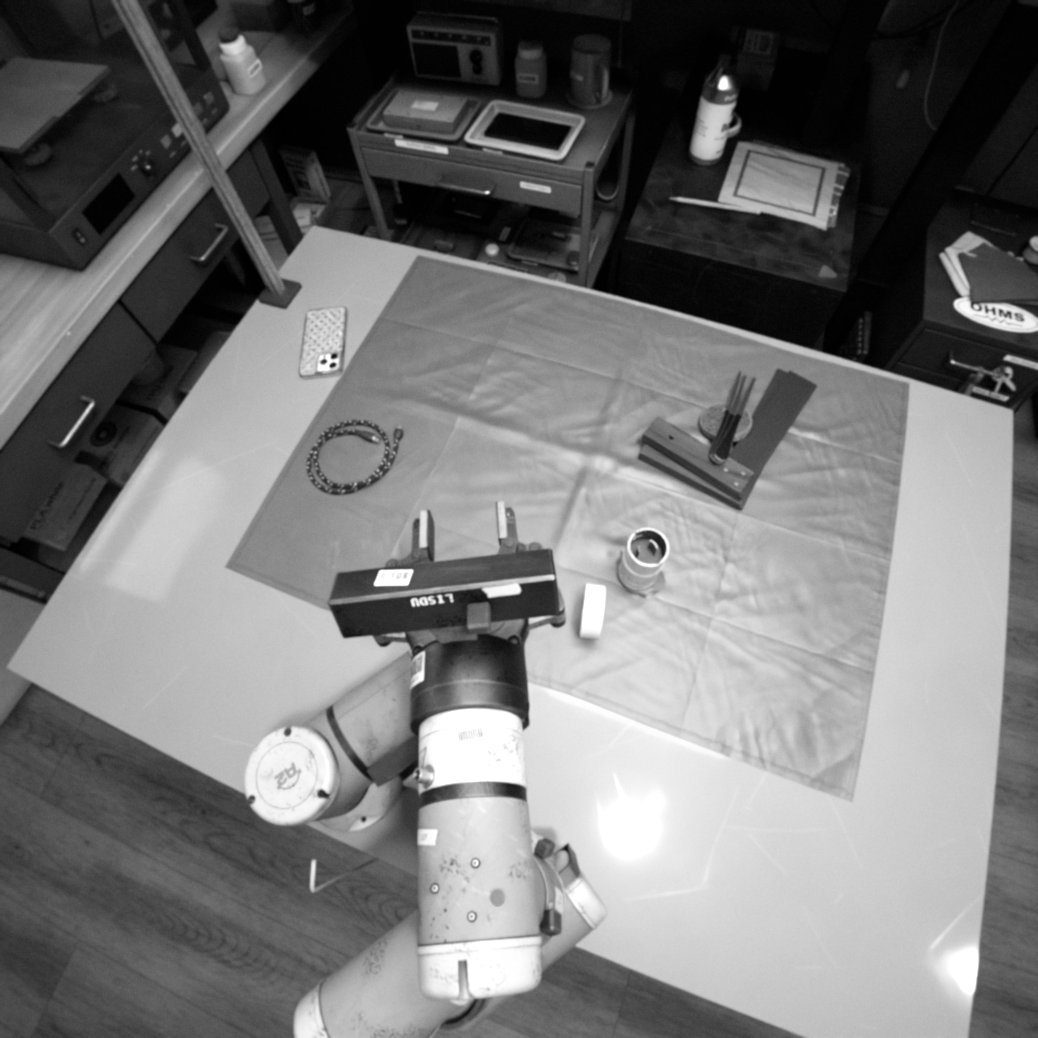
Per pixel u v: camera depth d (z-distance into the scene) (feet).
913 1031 1.885
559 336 3.178
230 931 4.059
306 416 3.032
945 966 1.959
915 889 2.066
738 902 2.083
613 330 3.183
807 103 3.772
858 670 2.405
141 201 3.079
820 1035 1.897
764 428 2.833
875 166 4.781
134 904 4.140
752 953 2.013
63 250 2.761
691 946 2.032
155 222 3.047
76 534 4.782
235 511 2.822
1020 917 3.885
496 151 3.414
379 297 3.353
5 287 2.906
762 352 3.092
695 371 3.053
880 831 2.154
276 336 3.268
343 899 4.134
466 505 2.785
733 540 2.664
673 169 3.504
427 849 0.962
